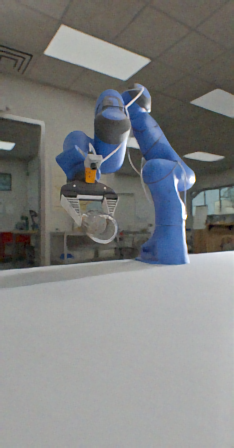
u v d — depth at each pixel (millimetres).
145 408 198
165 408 197
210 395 212
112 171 820
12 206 8165
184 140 6495
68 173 724
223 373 245
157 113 4960
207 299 504
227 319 392
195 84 3956
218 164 8966
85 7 2544
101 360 273
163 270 852
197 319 394
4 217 8038
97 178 758
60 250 3967
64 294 549
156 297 520
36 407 199
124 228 10309
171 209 1002
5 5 2532
